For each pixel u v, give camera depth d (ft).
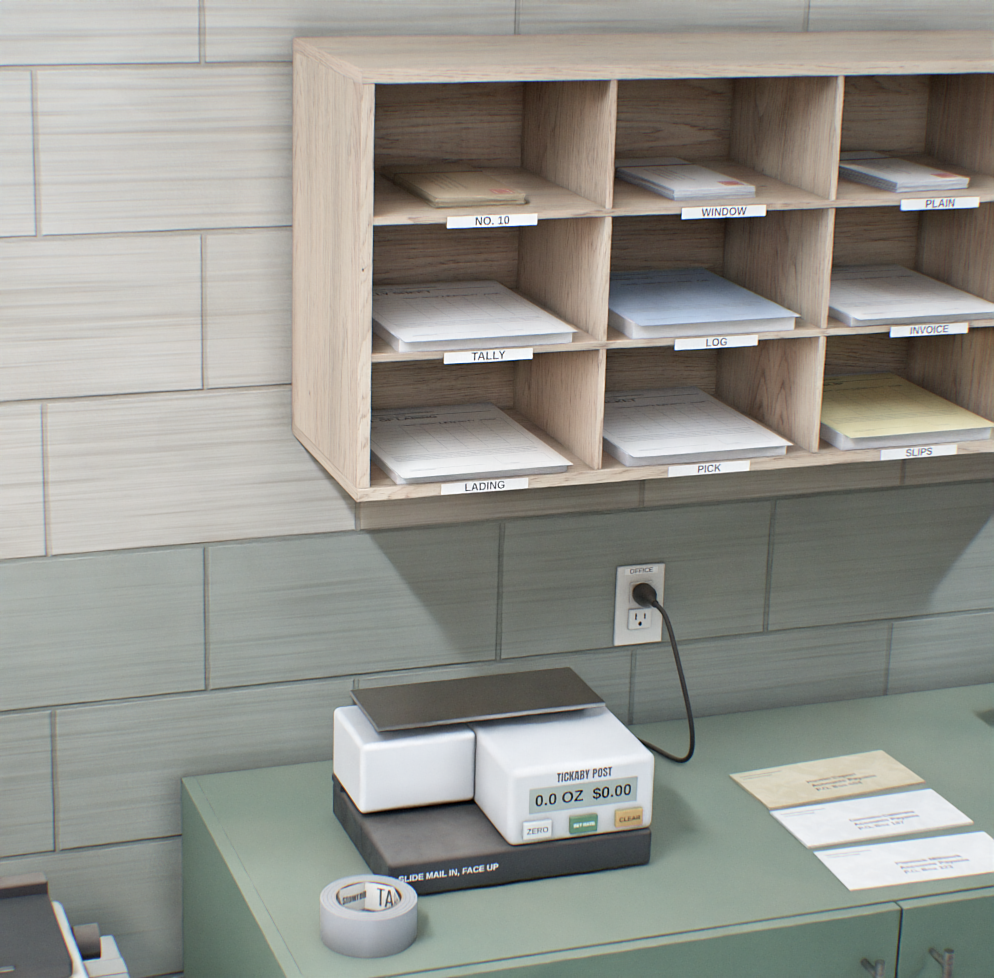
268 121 9.482
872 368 10.752
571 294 9.431
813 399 9.601
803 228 9.574
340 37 9.452
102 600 9.833
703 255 10.294
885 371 10.725
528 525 10.411
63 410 9.540
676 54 9.247
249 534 9.972
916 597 11.229
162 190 9.417
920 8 10.331
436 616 10.386
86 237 9.367
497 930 8.942
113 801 10.115
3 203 9.217
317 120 9.147
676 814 9.972
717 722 10.938
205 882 9.841
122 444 9.666
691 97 10.057
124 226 9.406
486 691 9.728
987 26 10.469
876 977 9.115
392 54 8.976
